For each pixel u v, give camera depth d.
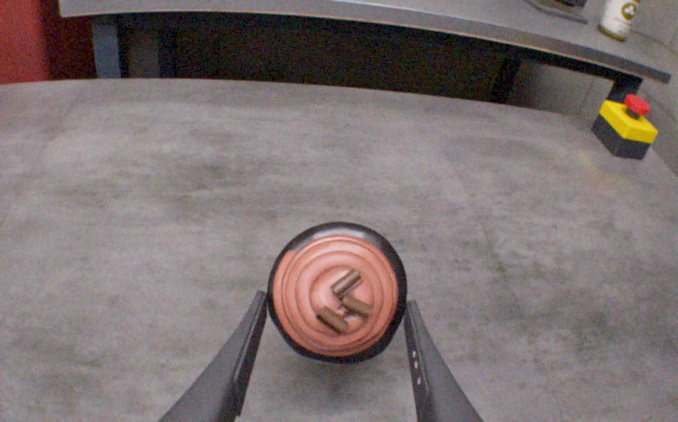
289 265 0.192
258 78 1.181
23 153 0.376
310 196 0.392
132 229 0.331
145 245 0.322
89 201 0.345
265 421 0.240
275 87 0.534
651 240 0.426
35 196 0.337
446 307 0.322
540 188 0.460
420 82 1.260
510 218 0.413
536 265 0.370
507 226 0.403
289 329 0.194
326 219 0.374
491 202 0.427
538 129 0.567
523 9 0.722
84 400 0.224
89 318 0.266
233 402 0.140
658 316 0.342
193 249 0.327
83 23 0.681
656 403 0.272
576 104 1.381
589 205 0.453
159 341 0.265
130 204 0.350
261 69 1.164
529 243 0.390
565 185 0.475
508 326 0.316
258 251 0.336
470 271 0.353
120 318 0.272
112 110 0.451
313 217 0.373
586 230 0.419
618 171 0.527
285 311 0.189
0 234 0.299
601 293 0.355
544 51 0.683
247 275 0.317
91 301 0.276
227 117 0.468
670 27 1.162
